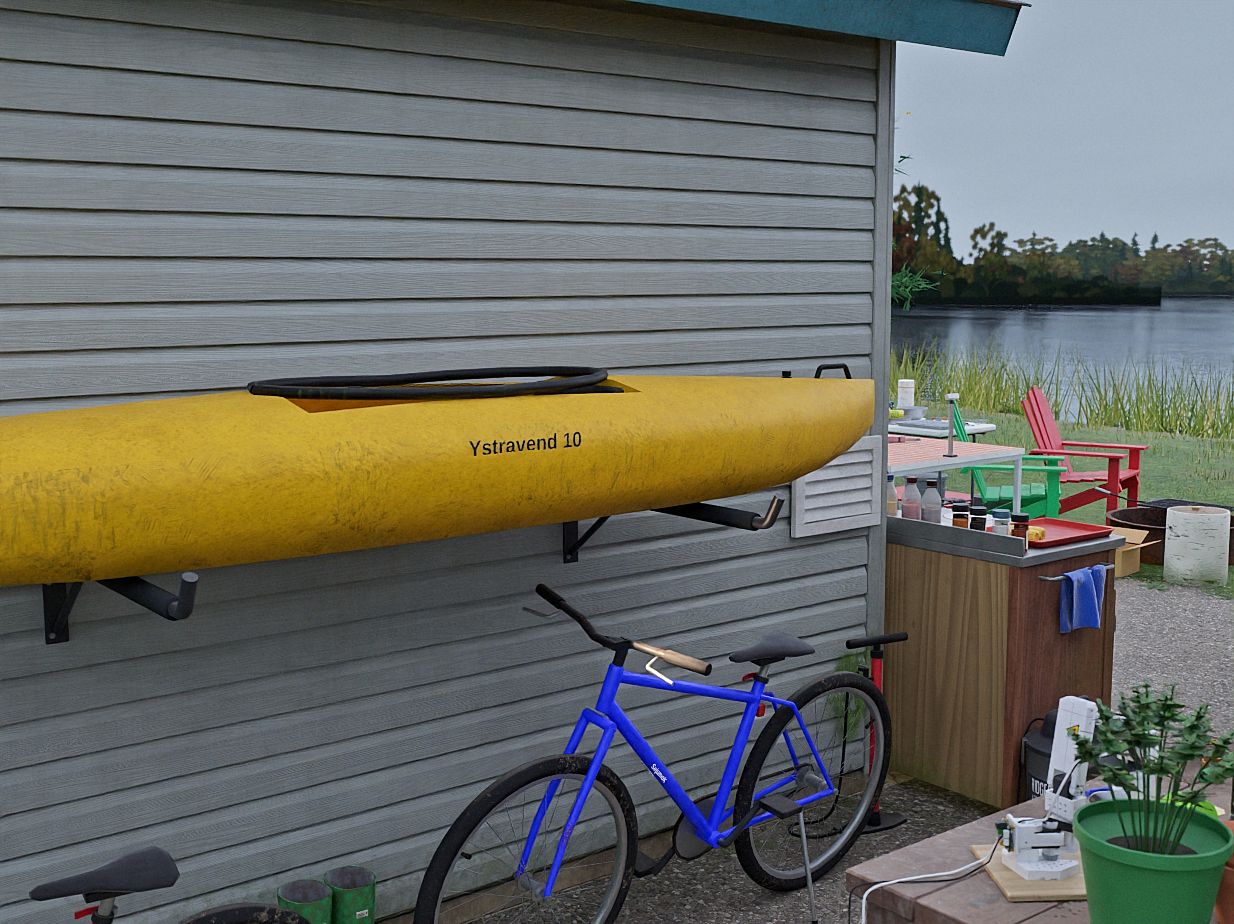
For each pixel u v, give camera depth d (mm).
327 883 3324
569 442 2935
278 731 3428
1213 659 6463
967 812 4628
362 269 3438
